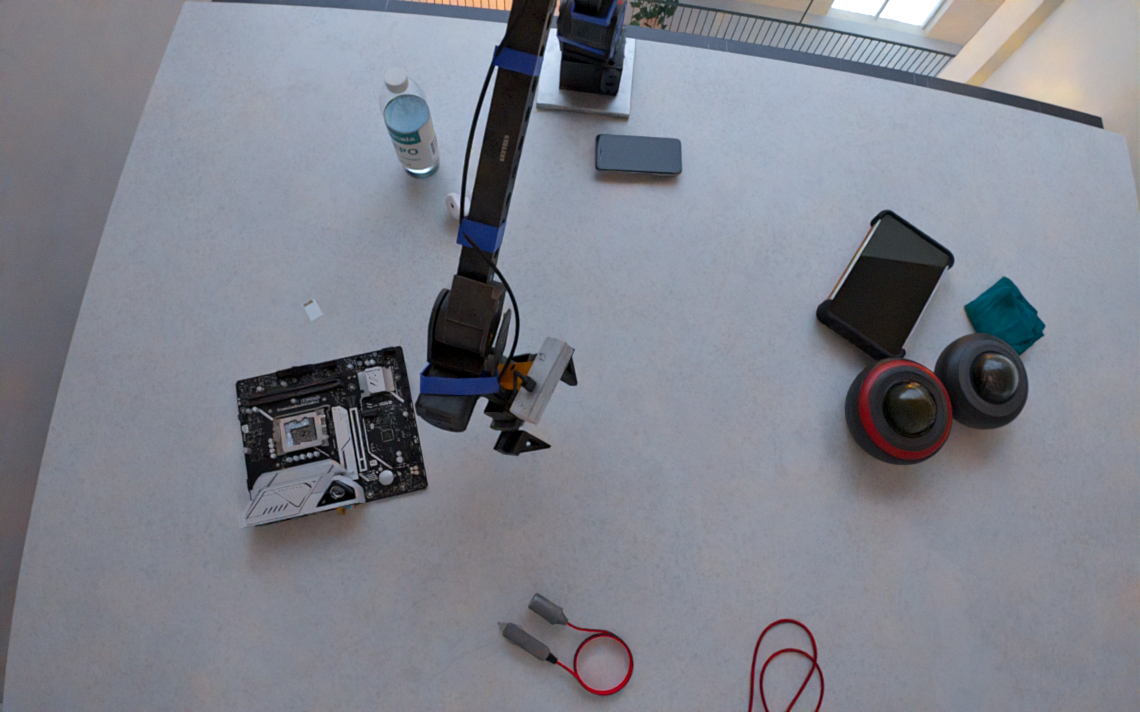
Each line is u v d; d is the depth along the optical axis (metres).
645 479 0.893
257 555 0.842
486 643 0.833
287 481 0.834
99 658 0.796
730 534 0.881
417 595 0.842
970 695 0.844
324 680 0.810
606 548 0.869
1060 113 1.088
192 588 0.827
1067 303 0.993
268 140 0.984
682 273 0.967
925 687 0.845
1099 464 0.933
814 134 1.037
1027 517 0.907
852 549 0.885
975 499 0.910
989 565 0.888
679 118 1.029
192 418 0.879
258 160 0.975
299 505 0.819
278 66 1.016
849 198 1.012
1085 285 1.004
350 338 0.917
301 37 1.031
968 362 0.883
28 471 1.202
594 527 0.874
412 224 0.963
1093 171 1.060
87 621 0.806
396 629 0.831
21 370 1.160
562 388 0.917
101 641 0.802
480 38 1.046
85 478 0.851
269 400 0.881
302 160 0.978
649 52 1.056
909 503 0.904
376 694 0.810
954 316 0.975
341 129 0.994
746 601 0.862
